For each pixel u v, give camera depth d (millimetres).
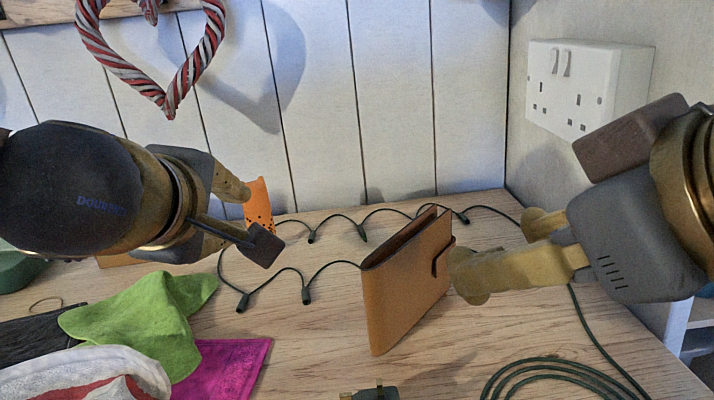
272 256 312
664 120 168
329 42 575
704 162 144
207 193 341
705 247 144
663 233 150
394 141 636
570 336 367
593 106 357
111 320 441
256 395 342
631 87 341
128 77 490
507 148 655
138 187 238
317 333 403
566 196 494
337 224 606
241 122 608
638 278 159
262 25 561
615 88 339
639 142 168
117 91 579
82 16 475
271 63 583
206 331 421
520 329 381
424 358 361
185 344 386
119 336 403
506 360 350
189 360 373
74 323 430
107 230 222
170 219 291
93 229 215
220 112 600
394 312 361
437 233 384
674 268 149
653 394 308
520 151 608
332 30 569
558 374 332
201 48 488
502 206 607
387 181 660
